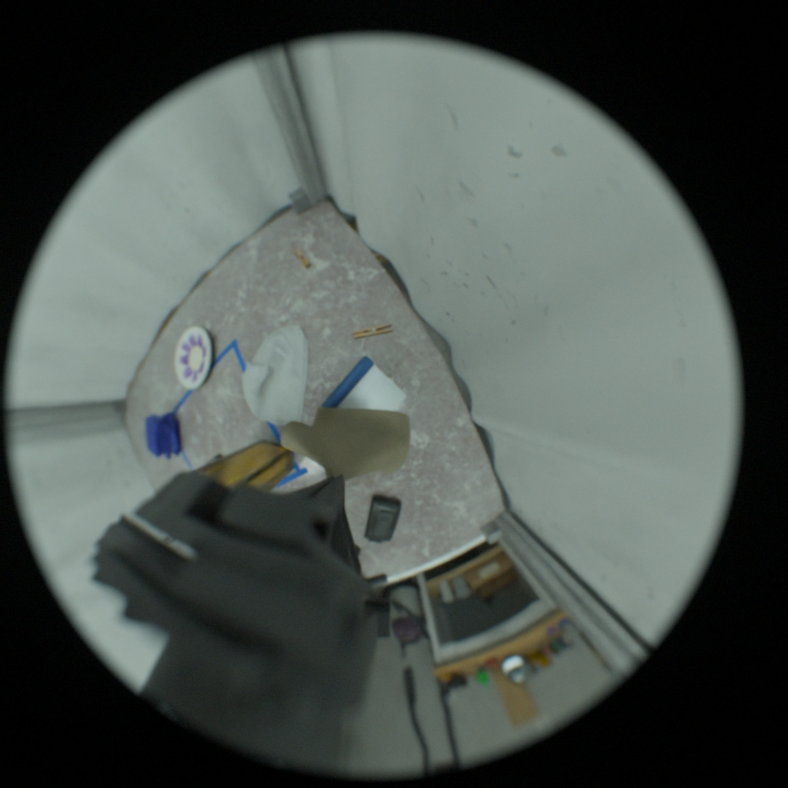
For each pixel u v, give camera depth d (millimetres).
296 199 208
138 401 300
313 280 261
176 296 244
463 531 308
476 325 177
